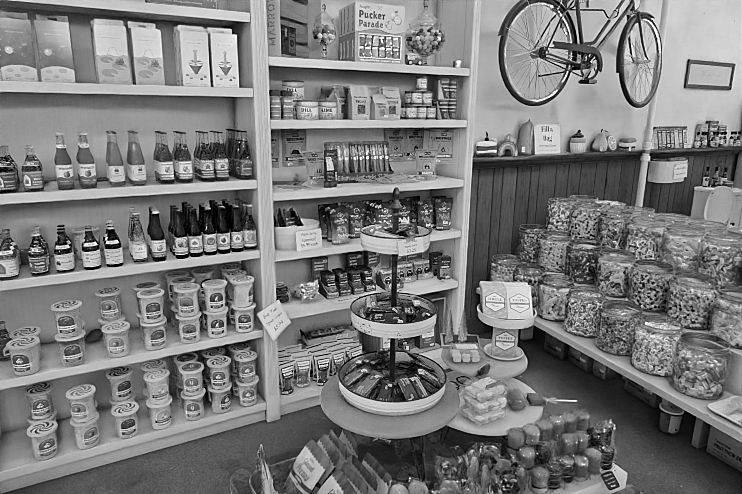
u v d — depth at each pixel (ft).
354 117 9.462
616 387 11.122
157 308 8.317
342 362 10.455
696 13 15.315
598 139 14.078
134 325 9.322
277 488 5.064
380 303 6.329
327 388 6.445
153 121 8.763
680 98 15.809
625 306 10.136
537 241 12.724
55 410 8.469
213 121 9.232
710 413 7.788
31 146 7.536
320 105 9.164
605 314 9.712
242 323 9.096
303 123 8.844
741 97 17.398
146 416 9.158
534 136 13.156
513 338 7.097
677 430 9.492
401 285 10.802
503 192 13.028
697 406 7.968
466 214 11.002
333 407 6.039
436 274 11.688
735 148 17.194
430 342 11.837
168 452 8.849
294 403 10.048
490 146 12.161
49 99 7.993
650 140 14.555
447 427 7.233
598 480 5.934
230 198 9.671
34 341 7.661
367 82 10.517
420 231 6.252
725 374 8.441
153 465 8.526
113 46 7.334
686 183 16.785
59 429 8.760
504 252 13.488
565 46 11.611
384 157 10.537
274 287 9.210
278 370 9.604
